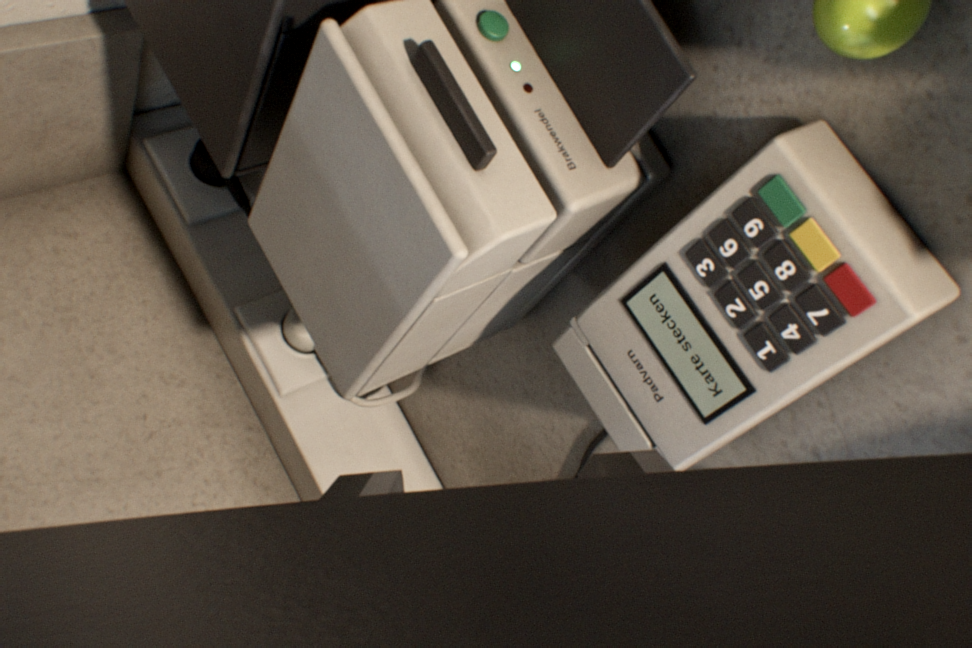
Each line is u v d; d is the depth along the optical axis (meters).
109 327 0.824
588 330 0.491
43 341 0.801
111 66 0.745
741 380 0.435
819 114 0.419
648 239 0.524
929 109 0.383
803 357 0.415
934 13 0.370
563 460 0.663
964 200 0.384
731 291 0.428
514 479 0.723
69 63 0.720
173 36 0.588
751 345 0.427
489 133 0.454
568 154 0.465
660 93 0.427
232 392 0.840
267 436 0.836
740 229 0.421
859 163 0.413
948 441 0.426
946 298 0.391
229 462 0.816
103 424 0.792
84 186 0.865
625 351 0.476
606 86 0.451
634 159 0.481
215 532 0.050
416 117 0.448
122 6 0.726
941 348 0.413
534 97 0.471
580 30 0.453
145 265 0.856
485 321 0.578
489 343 0.686
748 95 0.444
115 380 0.809
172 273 0.862
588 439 0.631
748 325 0.428
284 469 0.830
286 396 0.797
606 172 0.469
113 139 0.832
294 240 0.555
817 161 0.402
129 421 0.800
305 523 0.050
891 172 0.403
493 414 0.715
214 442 0.818
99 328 0.821
